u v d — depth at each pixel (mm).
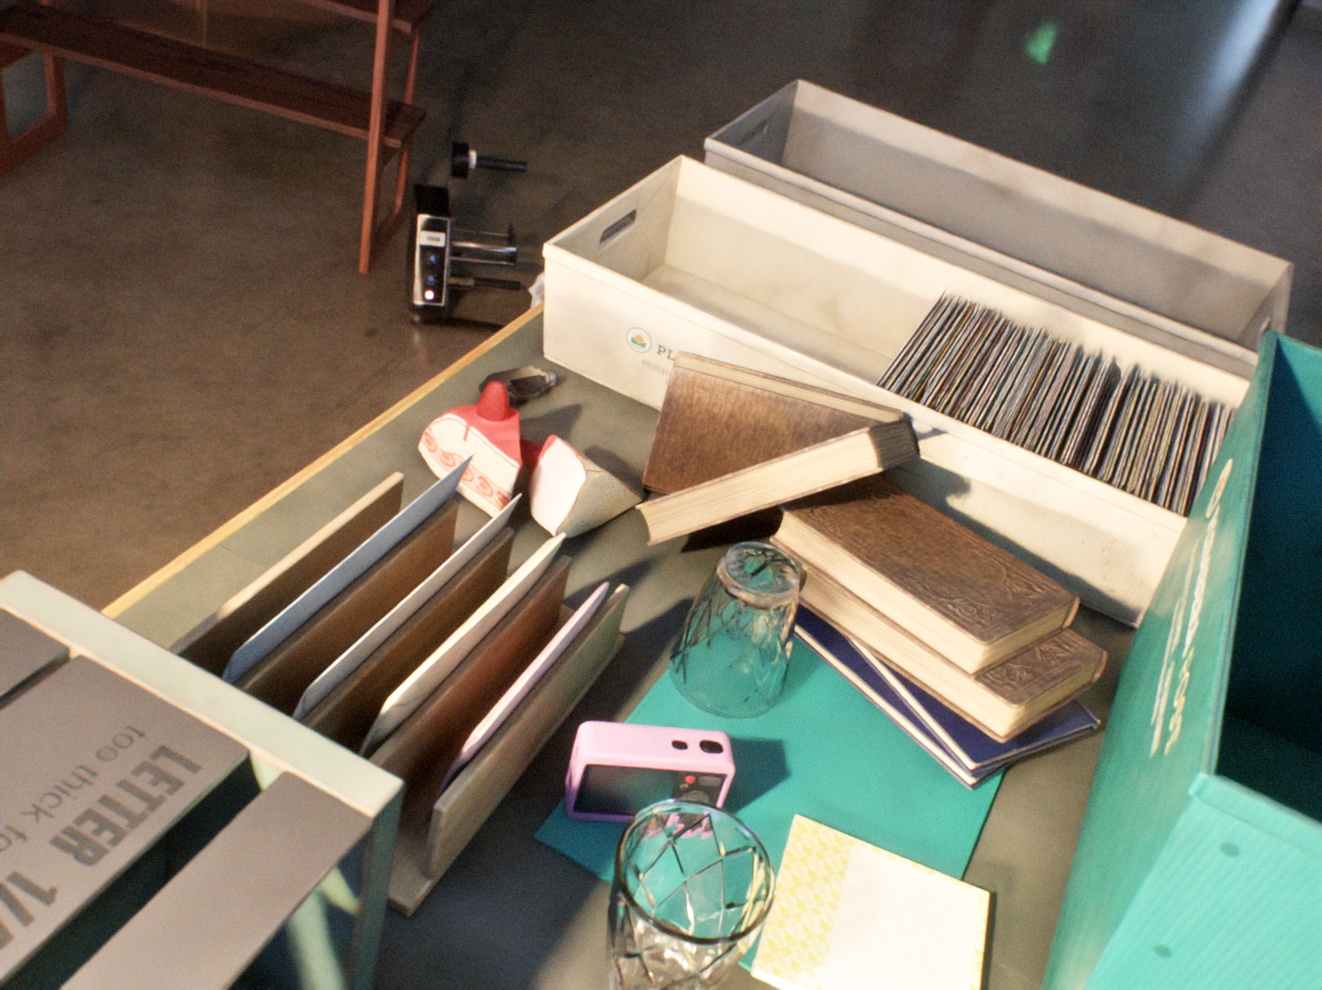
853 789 853
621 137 3768
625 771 761
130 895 614
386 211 3079
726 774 772
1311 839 505
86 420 2229
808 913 759
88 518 2042
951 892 795
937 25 5488
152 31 3485
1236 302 1519
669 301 1094
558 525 968
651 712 867
